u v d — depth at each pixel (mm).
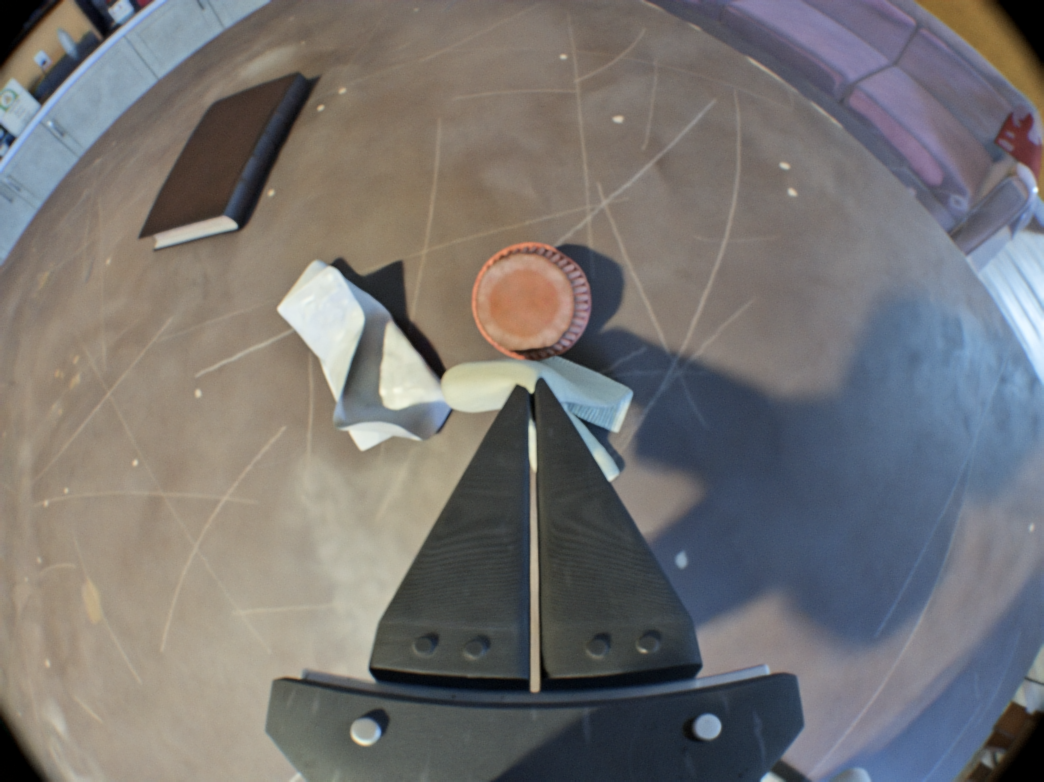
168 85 545
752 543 255
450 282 326
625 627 85
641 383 292
